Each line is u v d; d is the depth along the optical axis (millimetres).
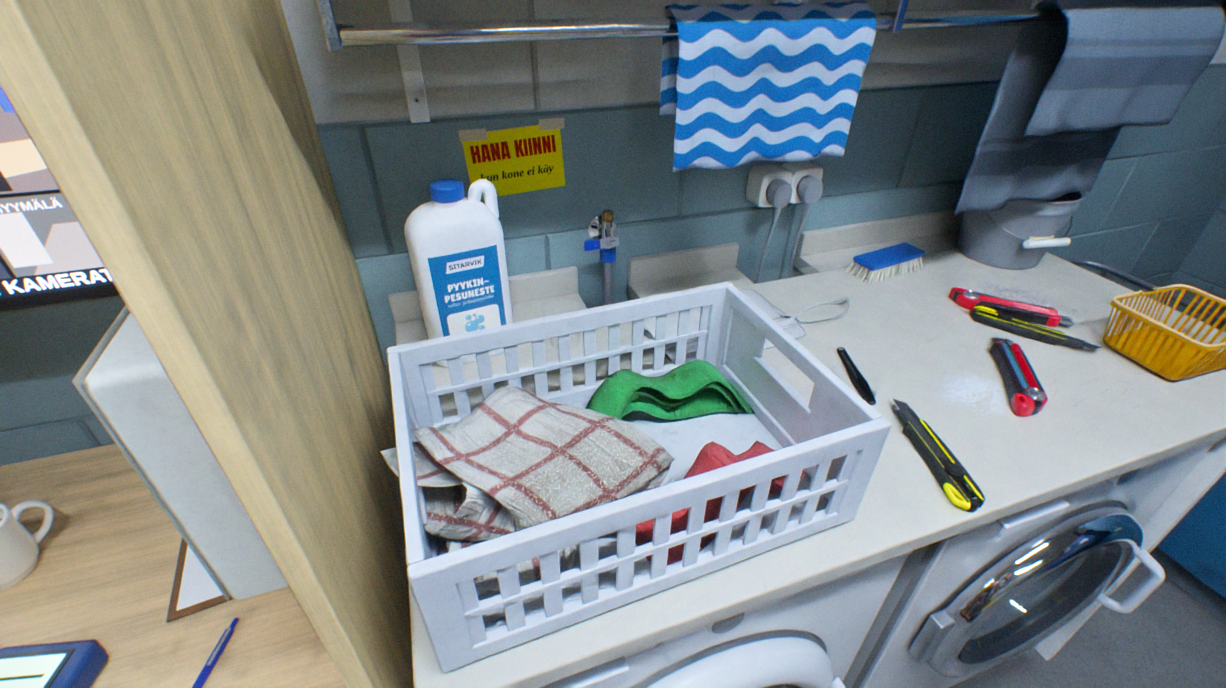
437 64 760
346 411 588
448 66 765
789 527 573
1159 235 1599
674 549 564
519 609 469
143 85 272
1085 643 1385
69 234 612
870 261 1059
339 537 466
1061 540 870
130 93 257
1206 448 953
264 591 430
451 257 738
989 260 1123
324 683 603
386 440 825
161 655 625
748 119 651
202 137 335
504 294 811
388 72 746
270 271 418
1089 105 809
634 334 735
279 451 362
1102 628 1417
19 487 816
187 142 311
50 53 204
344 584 453
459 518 499
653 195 980
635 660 659
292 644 636
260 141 460
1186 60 815
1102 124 825
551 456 540
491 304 804
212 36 390
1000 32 1039
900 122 1074
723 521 515
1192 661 1353
